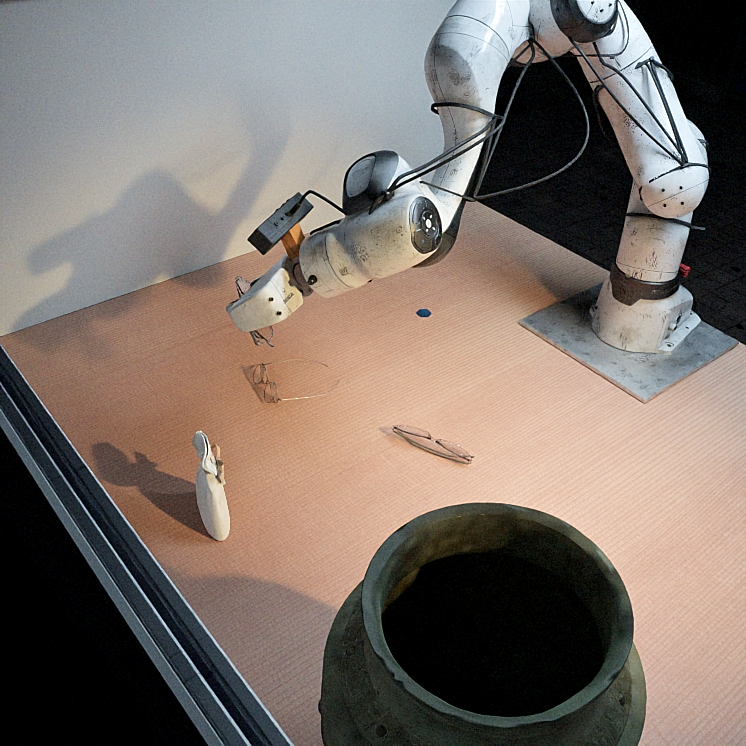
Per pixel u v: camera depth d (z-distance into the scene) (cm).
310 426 132.8
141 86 142.3
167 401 136.4
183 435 130.0
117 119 142.6
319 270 106.7
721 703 96.1
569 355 150.4
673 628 104.4
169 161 153.2
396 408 137.1
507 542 76.7
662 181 125.7
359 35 165.7
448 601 88.4
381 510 119.0
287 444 129.3
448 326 156.8
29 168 137.0
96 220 149.7
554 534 73.9
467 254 179.0
